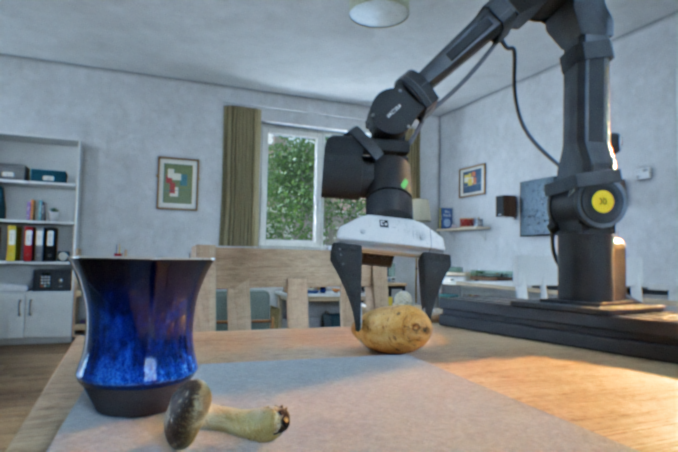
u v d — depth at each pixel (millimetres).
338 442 260
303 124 6103
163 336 294
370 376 406
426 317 491
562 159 670
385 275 1070
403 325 487
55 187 5007
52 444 250
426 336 476
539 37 4369
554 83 4992
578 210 608
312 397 342
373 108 611
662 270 3908
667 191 3896
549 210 680
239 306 923
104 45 4713
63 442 253
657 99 4000
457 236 6368
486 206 5872
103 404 289
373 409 318
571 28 648
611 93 4389
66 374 412
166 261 285
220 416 246
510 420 301
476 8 3886
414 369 435
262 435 250
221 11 4012
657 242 3954
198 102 5650
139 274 282
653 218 3992
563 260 637
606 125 631
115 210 5282
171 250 5472
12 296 4601
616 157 4319
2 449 2204
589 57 632
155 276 286
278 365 441
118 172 5310
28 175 4909
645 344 525
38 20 4229
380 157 624
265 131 6029
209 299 884
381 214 586
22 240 4929
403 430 280
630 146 4201
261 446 253
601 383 416
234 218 5628
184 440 233
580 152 626
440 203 6747
